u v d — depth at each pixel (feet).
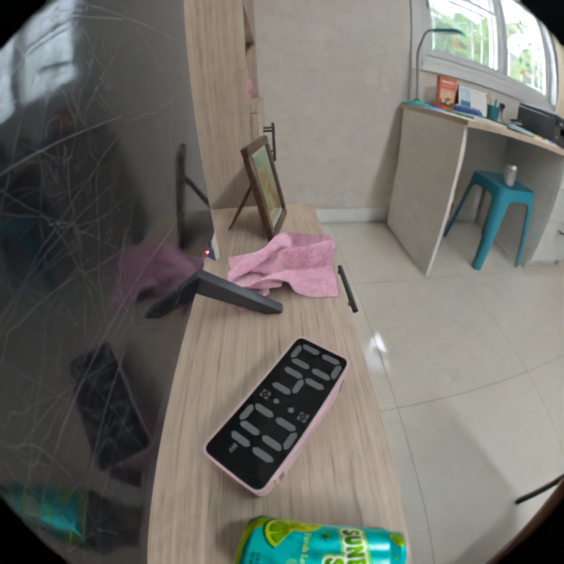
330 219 5.431
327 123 4.271
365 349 3.007
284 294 1.314
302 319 1.180
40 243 0.279
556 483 0.851
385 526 0.518
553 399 2.016
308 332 1.120
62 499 0.205
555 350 2.550
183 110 0.876
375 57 3.522
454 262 4.278
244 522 0.558
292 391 0.804
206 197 1.241
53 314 0.299
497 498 1.405
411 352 2.917
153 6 0.483
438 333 3.099
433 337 3.057
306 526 0.450
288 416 0.738
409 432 2.173
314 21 3.151
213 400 0.882
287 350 0.926
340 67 3.657
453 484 1.676
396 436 2.161
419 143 3.691
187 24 1.344
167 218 0.762
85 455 0.297
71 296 0.344
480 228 5.283
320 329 1.130
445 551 1.156
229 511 0.583
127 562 0.250
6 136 0.188
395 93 3.910
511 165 3.202
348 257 4.487
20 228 0.240
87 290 0.386
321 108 4.104
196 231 1.064
